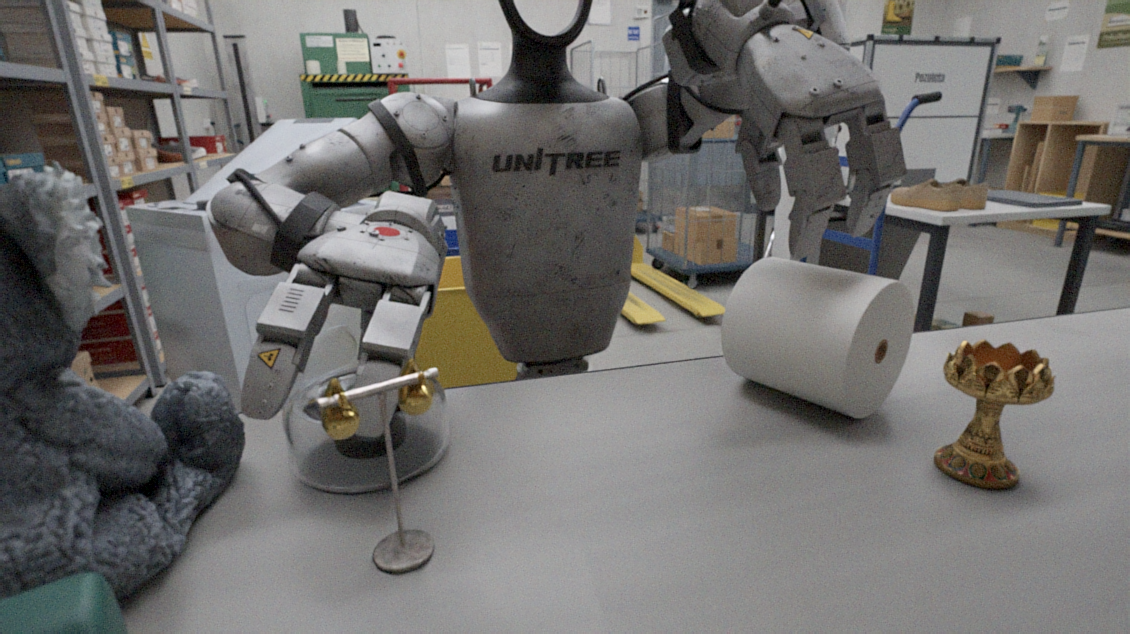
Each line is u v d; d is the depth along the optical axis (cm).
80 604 16.0
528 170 61.3
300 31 530.6
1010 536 31.2
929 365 52.3
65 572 24.4
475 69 575.9
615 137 64.4
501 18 567.2
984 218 201.1
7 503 24.3
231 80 529.5
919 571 29.0
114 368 264.1
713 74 49.1
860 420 43.2
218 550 31.2
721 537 31.6
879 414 44.0
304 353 33.8
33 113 229.9
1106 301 364.3
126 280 251.3
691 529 32.3
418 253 39.7
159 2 304.7
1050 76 568.7
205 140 385.9
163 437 31.7
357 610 27.3
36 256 24.8
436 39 559.4
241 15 515.9
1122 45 506.8
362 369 33.7
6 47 259.1
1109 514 32.7
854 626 26.0
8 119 256.4
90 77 232.1
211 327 162.4
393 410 33.3
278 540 31.9
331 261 36.6
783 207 248.8
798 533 31.8
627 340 314.9
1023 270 437.0
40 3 209.0
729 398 47.0
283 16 523.8
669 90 64.9
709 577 28.9
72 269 24.8
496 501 34.9
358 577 29.3
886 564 29.5
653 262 452.6
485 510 34.1
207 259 153.0
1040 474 36.4
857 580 28.5
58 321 26.9
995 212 202.6
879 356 42.6
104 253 251.3
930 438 40.7
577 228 64.7
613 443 40.8
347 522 33.3
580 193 63.4
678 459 38.8
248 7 515.3
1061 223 503.1
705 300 350.3
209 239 150.7
